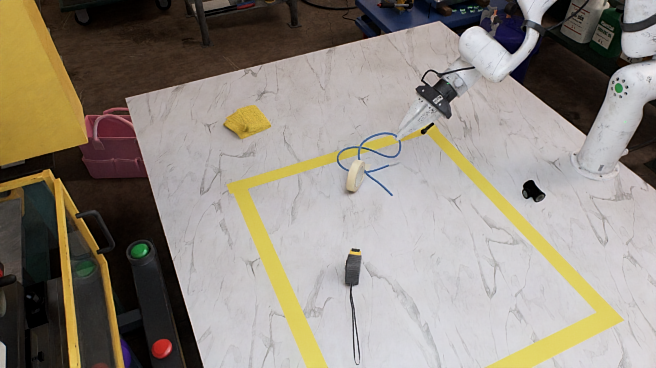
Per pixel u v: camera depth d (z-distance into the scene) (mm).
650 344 990
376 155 1384
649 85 1114
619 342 993
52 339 913
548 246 1161
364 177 1324
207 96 1582
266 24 3399
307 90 1604
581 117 2670
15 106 753
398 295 1070
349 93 1591
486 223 1211
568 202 1258
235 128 1444
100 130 2362
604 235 1184
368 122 1487
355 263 1056
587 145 1298
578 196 1273
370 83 1630
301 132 1456
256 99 1570
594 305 1052
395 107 1539
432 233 1189
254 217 1226
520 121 1488
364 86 1618
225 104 1552
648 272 1110
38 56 719
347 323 1024
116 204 2239
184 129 1467
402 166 1353
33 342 874
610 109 1195
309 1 3639
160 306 1087
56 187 840
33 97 755
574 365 960
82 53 3143
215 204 1257
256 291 1078
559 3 3366
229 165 1358
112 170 2311
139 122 1491
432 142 1422
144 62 3067
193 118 1503
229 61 3072
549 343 992
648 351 980
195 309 1048
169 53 3140
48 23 3418
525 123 1482
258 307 1051
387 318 1032
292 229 1199
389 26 2767
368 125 1477
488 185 1301
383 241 1173
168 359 1002
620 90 1145
